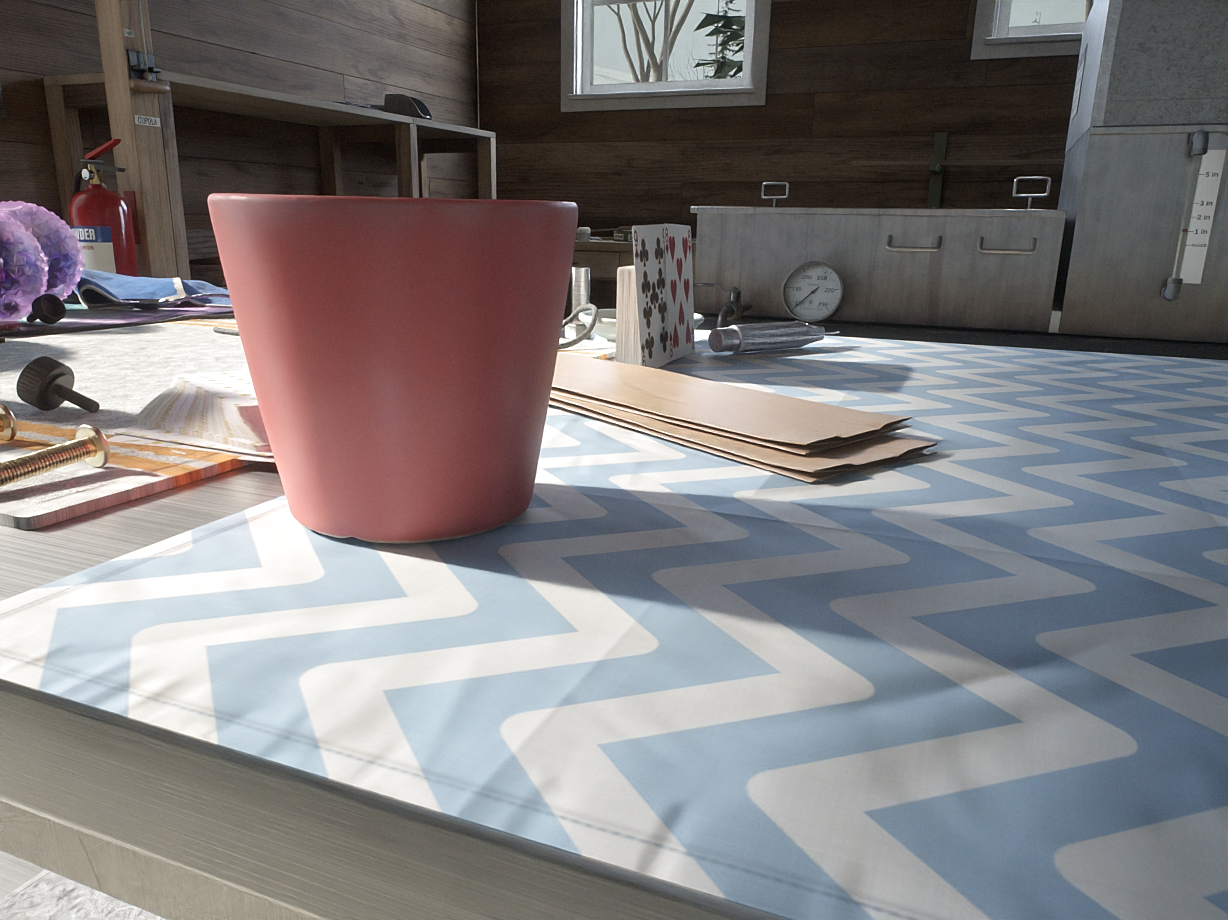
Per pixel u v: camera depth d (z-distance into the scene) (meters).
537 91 4.571
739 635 0.208
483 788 0.151
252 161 3.355
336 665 0.192
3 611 0.215
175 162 2.516
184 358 0.575
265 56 3.355
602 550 0.261
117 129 2.409
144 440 0.364
